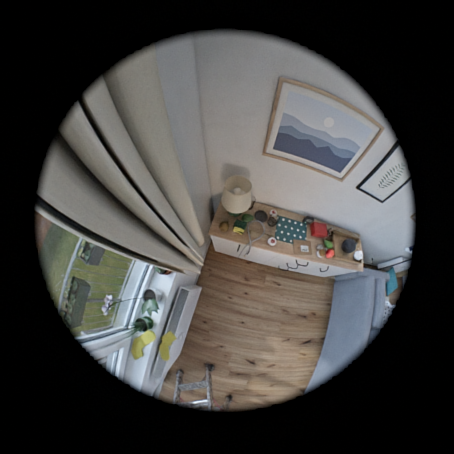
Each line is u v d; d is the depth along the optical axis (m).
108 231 0.145
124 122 0.158
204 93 0.485
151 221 0.245
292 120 0.484
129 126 0.168
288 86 0.353
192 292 1.006
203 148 0.792
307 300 1.411
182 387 0.709
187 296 0.899
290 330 1.243
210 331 1.277
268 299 1.455
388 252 1.042
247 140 0.682
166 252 0.379
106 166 0.112
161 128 0.203
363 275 0.972
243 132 0.643
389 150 0.320
